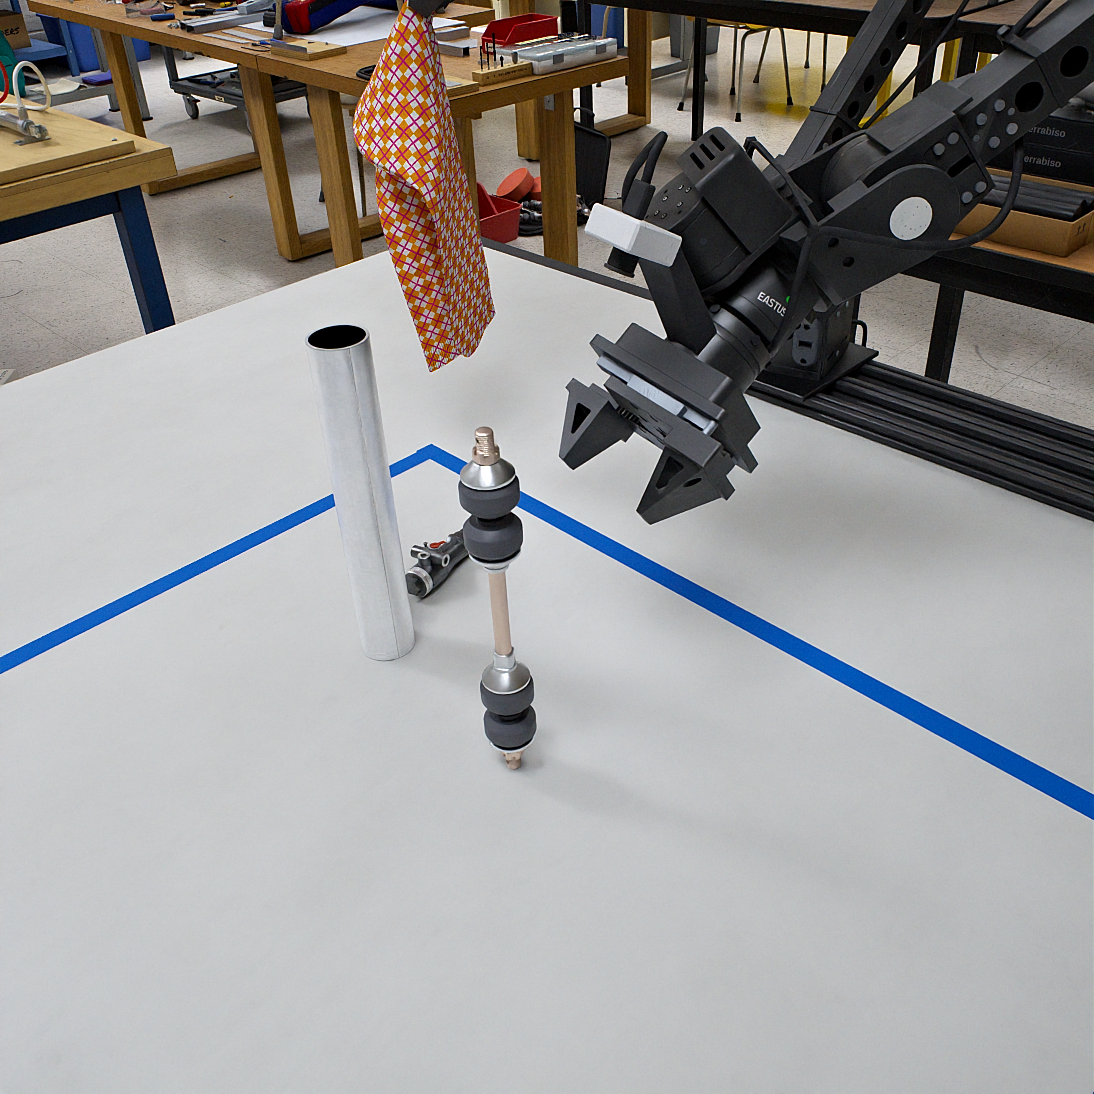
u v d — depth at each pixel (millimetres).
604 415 659
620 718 743
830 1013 559
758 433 1057
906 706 740
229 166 4657
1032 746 705
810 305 636
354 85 2771
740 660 786
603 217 548
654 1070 538
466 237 913
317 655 812
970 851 639
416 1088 536
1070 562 865
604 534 926
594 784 695
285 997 580
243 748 735
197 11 3505
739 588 856
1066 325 3089
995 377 2846
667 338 637
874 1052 541
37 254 3975
